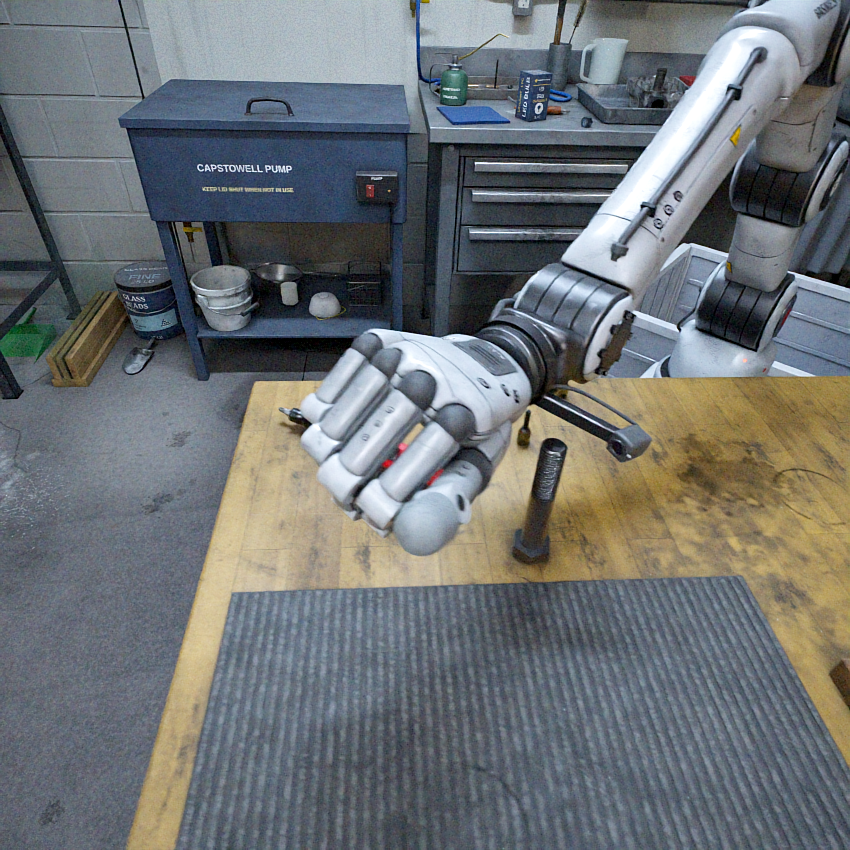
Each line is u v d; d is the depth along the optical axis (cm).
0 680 130.9
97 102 206.9
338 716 39.4
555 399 40.7
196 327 205.5
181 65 201.0
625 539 52.1
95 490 174.9
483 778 36.7
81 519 166.4
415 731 38.7
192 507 171.1
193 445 191.2
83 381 211.2
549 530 52.6
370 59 203.2
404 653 42.8
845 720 40.6
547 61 194.8
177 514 168.9
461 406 29.3
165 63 200.3
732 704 40.8
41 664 134.0
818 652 44.4
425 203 236.9
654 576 49.2
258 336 207.6
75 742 121.7
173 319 234.6
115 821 111.3
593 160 170.0
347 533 51.6
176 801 35.5
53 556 156.5
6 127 202.3
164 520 167.1
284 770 36.8
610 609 46.3
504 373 34.6
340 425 30.2
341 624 44.5
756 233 83.1
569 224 182.0
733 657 43.5
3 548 158.0
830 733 39.9
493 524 52.9
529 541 48.7
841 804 36.2
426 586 47.4
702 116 46.6
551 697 40.8
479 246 184.9
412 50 202.2
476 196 171.3
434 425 29.0
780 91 49.2
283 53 200.5
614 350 44.5
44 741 121.6
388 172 171.0
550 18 198.6
